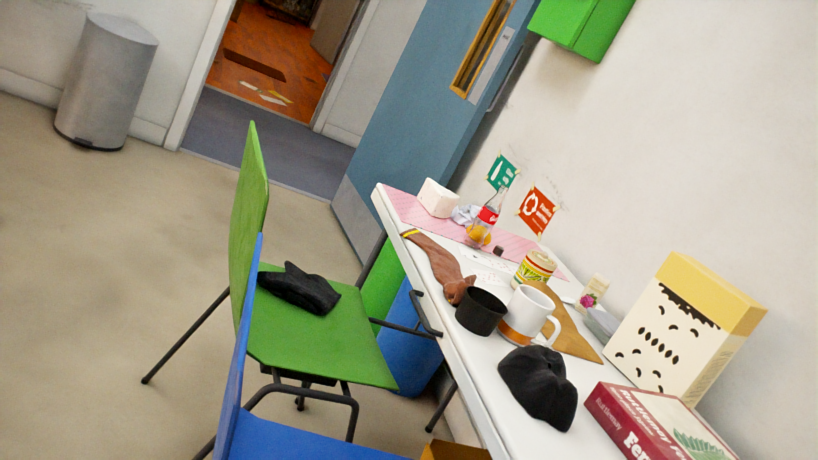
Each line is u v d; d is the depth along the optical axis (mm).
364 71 4786
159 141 3240
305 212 3375
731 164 1546
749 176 1490
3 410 1470
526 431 969
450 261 1457
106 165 2792
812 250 1301
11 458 1375
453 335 1158
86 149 2839
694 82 1741
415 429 2137
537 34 2389
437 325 1220
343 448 1175
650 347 1314
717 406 1377
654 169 1770
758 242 1415
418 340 2184
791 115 1444
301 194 3582
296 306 1564
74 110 2792
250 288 812
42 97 3022
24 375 1586
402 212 1626
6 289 1824
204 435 1685
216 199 3007
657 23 1958
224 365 1973
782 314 1314
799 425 1215
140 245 2352
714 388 1396
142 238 2401
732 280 1442
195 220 2724
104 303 1969
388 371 1481
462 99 2714
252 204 1260
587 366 1303
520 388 1042
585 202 1989
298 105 5407
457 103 2740
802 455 1193
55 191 2410
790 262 1335
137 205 2606
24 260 1973
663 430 1063
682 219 1626
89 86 2752
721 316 1217
